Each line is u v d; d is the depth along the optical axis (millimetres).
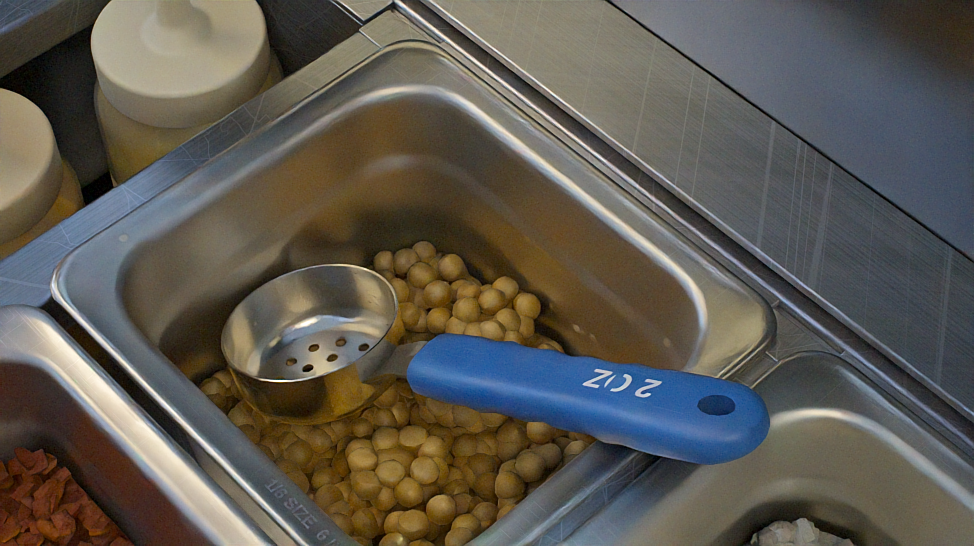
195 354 647
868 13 557
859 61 572
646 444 528
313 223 654
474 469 634
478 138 638
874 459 560
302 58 719
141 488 559
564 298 646
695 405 523
